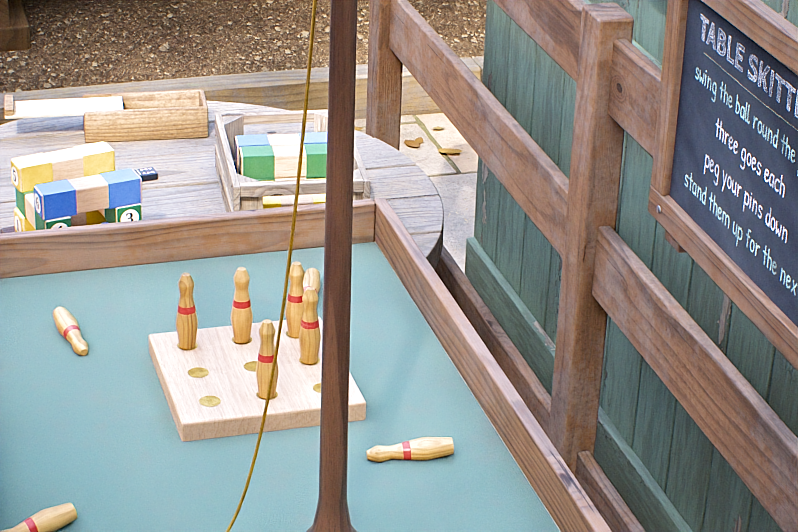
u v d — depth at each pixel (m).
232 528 1.678
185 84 4.367
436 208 2.755
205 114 2.940
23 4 4.759
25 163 2.542
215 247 2.145
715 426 2.047
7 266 2.081
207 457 1.780
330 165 1.476
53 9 4.726
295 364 1.901
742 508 2.345
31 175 2.542
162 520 1.684
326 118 2.794
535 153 2.516
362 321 2.029
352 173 1.483
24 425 1.816
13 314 2.013
